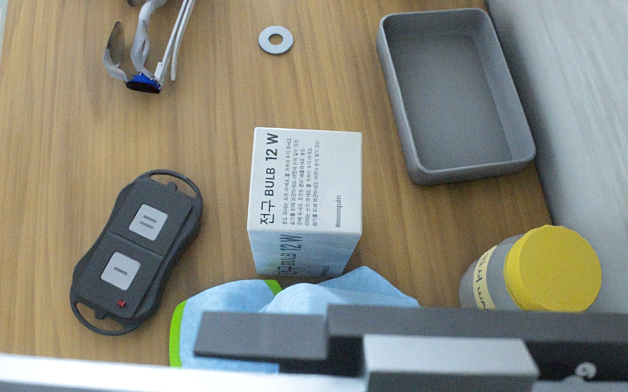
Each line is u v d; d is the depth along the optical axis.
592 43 0.345
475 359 0.068
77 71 0.442
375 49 0.463
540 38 0.411
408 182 0.420
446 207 0.414
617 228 0.341
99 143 0.420
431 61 0.458
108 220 0.378
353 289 0.373
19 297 0.375
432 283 0.393
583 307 0.292
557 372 0.075
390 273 0.394
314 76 0.450
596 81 0.347
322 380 0.070
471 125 0.438
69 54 0.448
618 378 0.076
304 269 0.367
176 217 0.381
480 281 0.340
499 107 0.443
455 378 0.066
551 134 0.412
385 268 0.396
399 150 0.430
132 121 0.428
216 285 0.386
